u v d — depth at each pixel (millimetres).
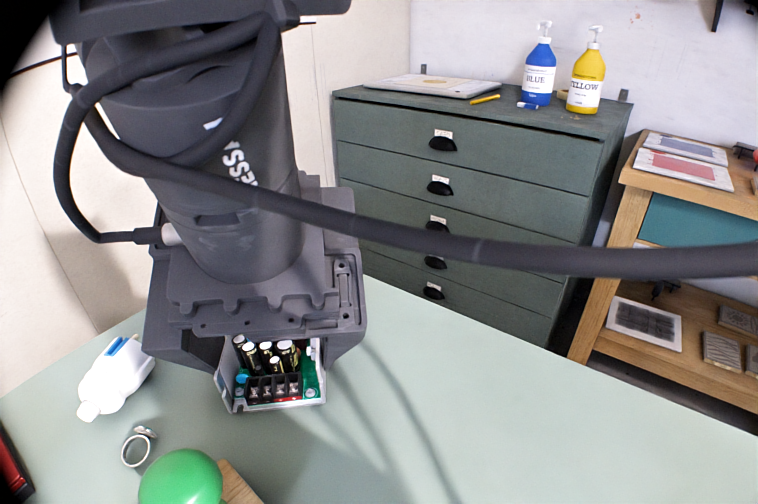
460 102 1206
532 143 1063
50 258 837
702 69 1148
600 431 239
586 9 1256
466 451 229
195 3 81
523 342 304
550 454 227
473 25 1501
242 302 183
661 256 59
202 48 88
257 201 94
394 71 1675
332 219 88
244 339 261
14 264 767
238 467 218
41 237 805
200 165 103
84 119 107
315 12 104
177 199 124
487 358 290
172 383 267
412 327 317
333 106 1392
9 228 736
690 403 1266
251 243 154
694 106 1217
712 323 1298
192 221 135
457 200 1294
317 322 198
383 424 244
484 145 1146
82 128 805
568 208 1096
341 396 261
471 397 261
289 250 178
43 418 234
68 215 139
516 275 1309
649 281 1486
